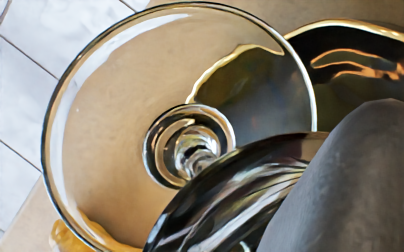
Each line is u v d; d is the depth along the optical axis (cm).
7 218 233.5
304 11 51.5
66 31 191.3
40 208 70.1
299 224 5.1
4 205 231.1
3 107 211.6
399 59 47.8
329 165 5.0
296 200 5.6
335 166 5.0
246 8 52.9
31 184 222.4
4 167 223.0
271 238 6.1
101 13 184.9
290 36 44.5
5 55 202.3
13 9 193.9
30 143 214.6
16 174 222.6
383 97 50.5
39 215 70.6
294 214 5.4
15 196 227.4
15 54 200.9
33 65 200.5
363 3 49.7
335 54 48.7
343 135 5.1
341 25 43.8
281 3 51.8
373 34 45.8
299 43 47.0
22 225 72.1
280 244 5.5
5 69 204.6
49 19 191.4
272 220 6.6
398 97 50.1
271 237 6.1
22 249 73.8
